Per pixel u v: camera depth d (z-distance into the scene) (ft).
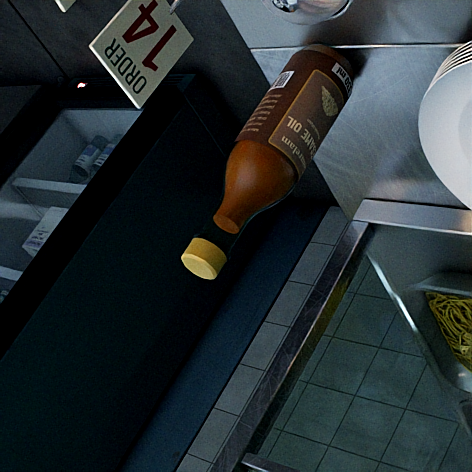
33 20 8.367
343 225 8.133
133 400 7.402
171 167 7.427
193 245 1.965
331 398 6.845
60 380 6.727
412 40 2.040
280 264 8.192
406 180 2.547
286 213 8.649
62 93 8.347
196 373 7.756
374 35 2.097
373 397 6.653
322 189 8.250
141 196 7.191
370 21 2.062
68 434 6.853
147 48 1.869
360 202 2.786
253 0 2.223
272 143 2.038
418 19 1.970
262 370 7.403
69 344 6.761
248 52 7.044
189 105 7.508
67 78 9.041
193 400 7.549
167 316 7.616
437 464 5.975
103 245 6.925
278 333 7.606
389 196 2.667
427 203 2.588
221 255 1.964
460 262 2.579
